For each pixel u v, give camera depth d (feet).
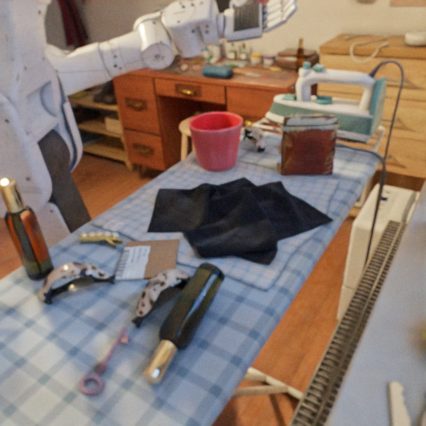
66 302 1.746
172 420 1.272
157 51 2.952
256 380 4.170
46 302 1.727
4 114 2.190
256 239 1.958
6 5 2.057
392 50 5.222
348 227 6.921
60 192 2.786
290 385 4.476
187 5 2.855
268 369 4.664
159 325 1.605
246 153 2.933
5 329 1.636
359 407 0.958
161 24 3.004
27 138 2.304
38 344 1.561
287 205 2.212
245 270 1.840
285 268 1.847
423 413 0.936
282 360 4.755
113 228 2.196
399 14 5.818
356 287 2.300
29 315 1.694
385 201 4.603
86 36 9.364
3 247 7.037
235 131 2.547
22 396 1.375
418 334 1.125
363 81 2.942
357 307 2.185
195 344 1.516
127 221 2.248
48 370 1.458
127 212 2.328
